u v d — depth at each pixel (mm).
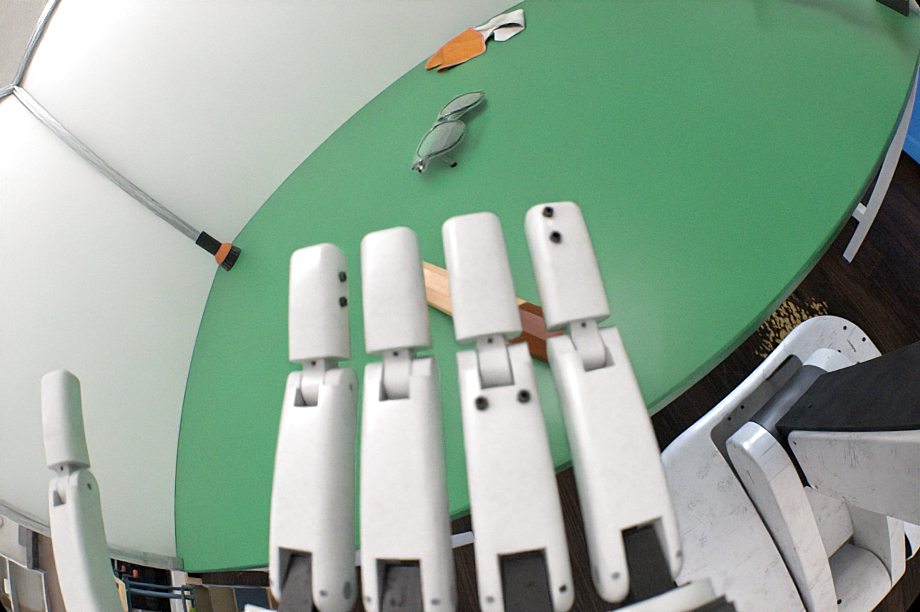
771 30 142
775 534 225
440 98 389
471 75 382
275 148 616
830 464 135
